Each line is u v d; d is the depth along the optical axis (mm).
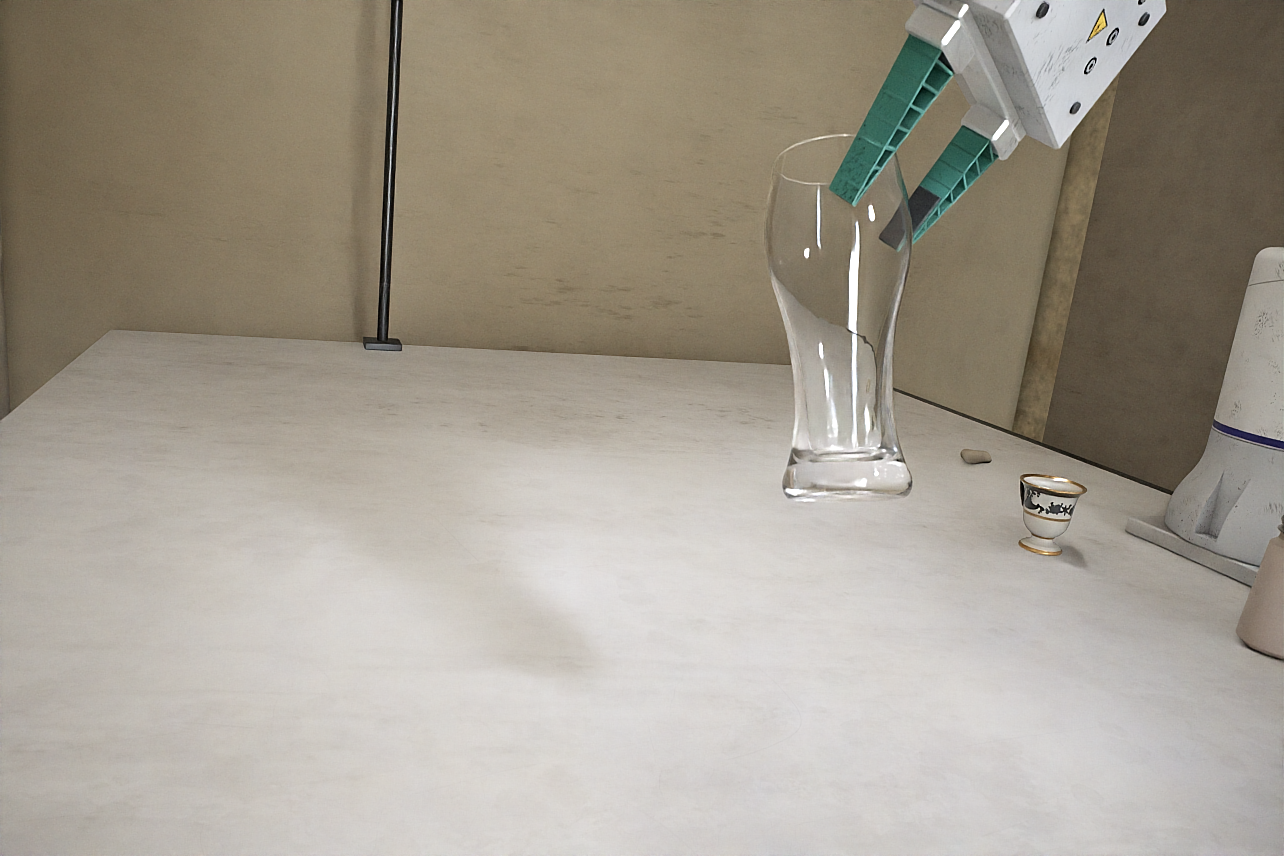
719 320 1940
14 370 1524
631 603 683
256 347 1484
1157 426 1914
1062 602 777
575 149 1748
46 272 1505
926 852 443
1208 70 1821
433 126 1652
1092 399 2065
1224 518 905
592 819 440
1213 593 837
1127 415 1981
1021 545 905
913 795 487
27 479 800
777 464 1117
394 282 1696
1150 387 1930
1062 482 912
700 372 1700
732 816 454
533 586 694
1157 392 1915
